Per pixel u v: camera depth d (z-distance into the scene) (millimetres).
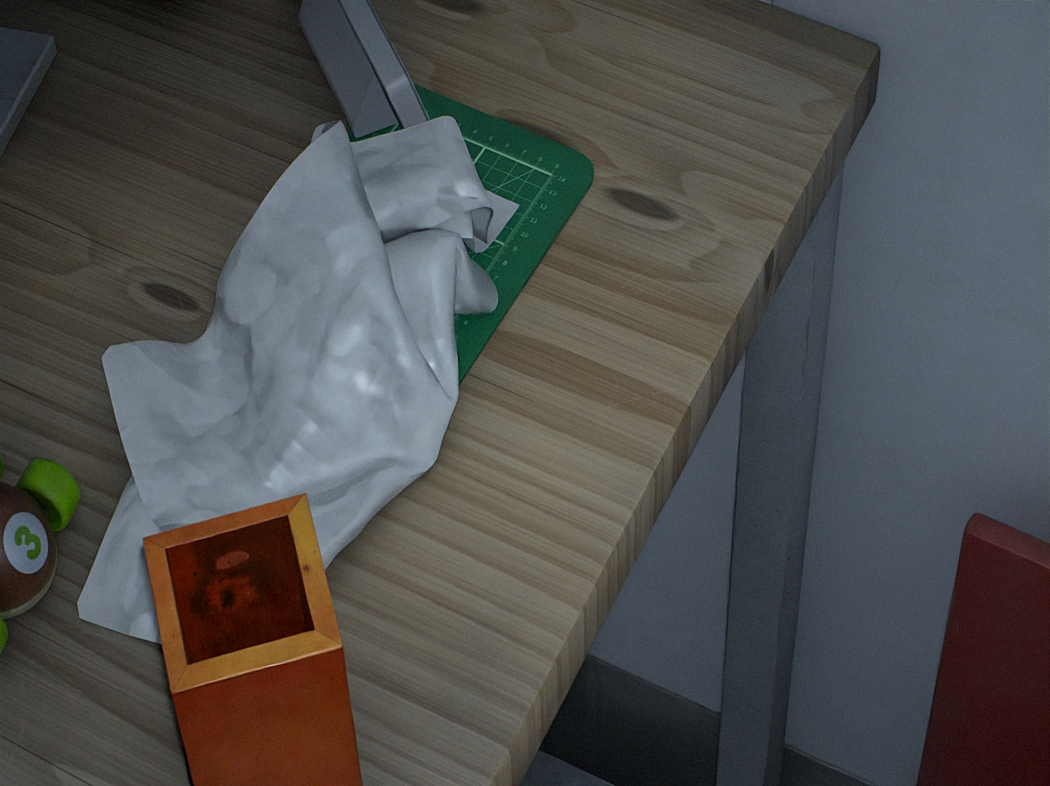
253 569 931
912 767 1716
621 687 1811
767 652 1587
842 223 1362
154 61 1220
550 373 1110
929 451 1467
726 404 1525
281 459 1057
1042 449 1419
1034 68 1215
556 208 1165
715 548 1639
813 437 1460
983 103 1249
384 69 1119
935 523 1513
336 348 1054
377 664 1018
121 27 1235
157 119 1196
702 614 1701
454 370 1082
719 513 1609
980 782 1599
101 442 1079
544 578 1046
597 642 1788
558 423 1094
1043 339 1353
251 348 1076
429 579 1044
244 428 1074
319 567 901
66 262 1140
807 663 1684
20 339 1111
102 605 1025
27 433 1080
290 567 938
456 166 1109
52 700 1001
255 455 1063
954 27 1220
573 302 1135
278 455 1057
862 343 1426
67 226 1153
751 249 1158
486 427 1091
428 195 1104
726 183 1182
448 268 1075
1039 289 1327
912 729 1683
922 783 1632
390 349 1053
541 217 1161
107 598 1026
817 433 1504
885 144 1303
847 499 1537
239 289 1074
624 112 1207
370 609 1034
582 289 1139
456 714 1006
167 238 1150
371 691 1011
